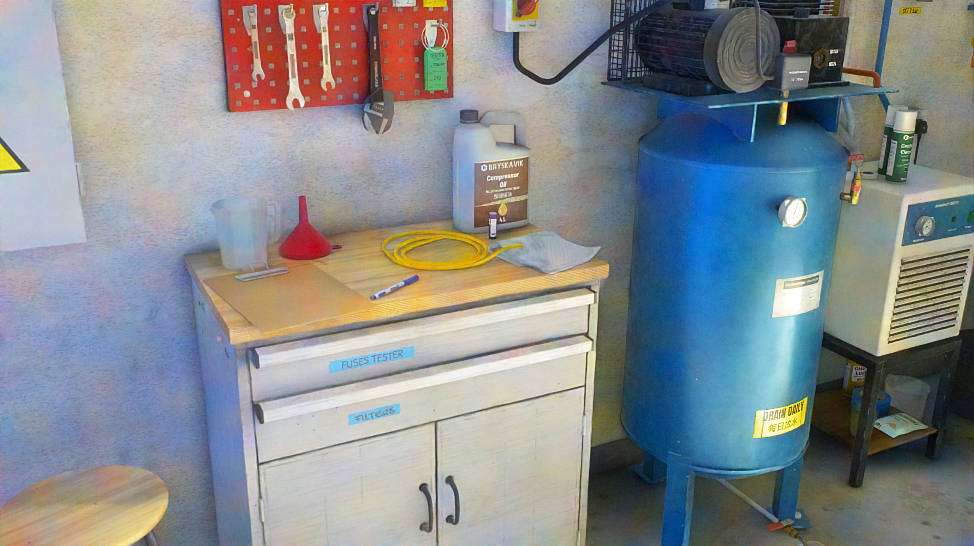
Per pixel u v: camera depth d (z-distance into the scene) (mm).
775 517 2286
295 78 1931
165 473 2121
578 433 2086
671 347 2182
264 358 1626
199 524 2202
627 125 2443
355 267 1914
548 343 1960
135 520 1701
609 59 2180
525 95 2268
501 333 1898
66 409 1968
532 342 1943
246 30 1890
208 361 1955
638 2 2342
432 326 1773
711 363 2137
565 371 2011
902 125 2500
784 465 2251
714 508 2613
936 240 2555
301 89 1981
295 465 1761
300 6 1927
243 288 1779
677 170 2055
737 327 2093
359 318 1708
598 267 1941
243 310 1670
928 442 2880
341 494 1831
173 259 1980
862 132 2882
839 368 3188
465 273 1885
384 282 1829
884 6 2704
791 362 2149
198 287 1860
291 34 1904
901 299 2560
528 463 2042
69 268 1884
